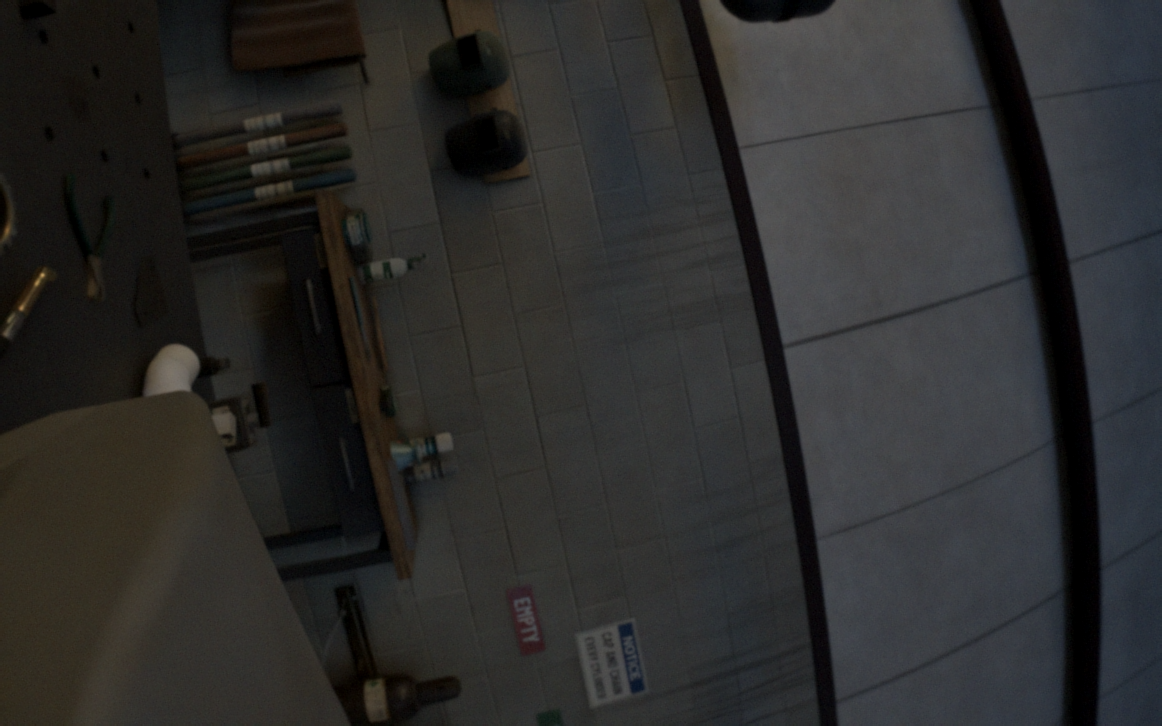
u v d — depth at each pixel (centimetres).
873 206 267.5
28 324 44.1
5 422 38.8
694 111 246.5
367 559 182.8
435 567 224.3
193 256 215.7
